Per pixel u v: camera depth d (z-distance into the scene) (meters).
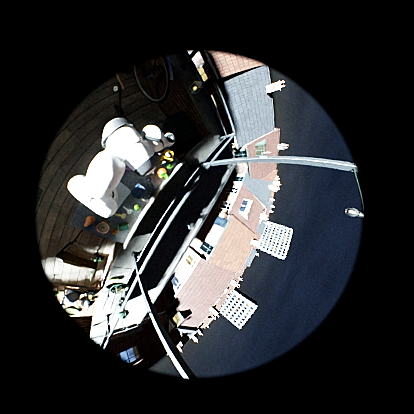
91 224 0.423
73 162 0.468
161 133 0.226
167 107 0.904
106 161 0.138
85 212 0.377
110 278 0.639
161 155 0.681
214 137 1.208
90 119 0.400
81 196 0.179
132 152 0.181
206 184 2.538
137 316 1.780
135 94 0.581
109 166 0.148
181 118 0.836
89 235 0.823
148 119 0.927
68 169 0.446
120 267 0.731
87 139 0.492
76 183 0.159
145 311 1.957
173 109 0.921
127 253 0.777
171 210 1.932
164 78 0.457
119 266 0.718
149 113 0.884
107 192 0.214
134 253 0.832
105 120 0.537
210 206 2.886
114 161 0.156
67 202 0.526
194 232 2.703
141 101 0.698
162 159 0.678
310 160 0.267
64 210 0.507
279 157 0.407
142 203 0.717
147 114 0.873
